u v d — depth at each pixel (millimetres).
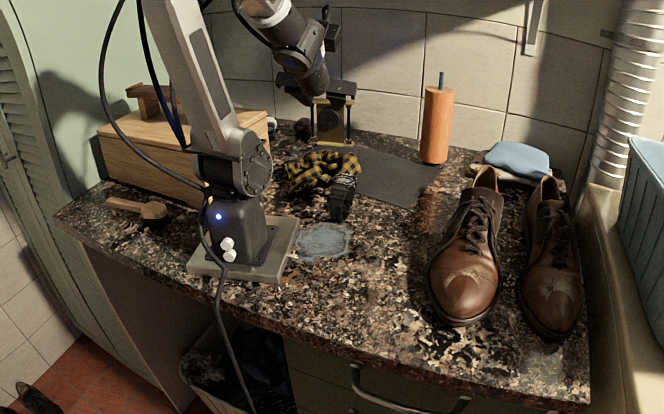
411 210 641
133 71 781
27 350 1138
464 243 482
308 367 558
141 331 945
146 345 971
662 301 320
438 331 427
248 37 930
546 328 394
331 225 607
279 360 1084
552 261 446
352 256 544
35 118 586
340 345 420
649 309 349
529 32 639
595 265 522
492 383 361
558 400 332
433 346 409
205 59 353
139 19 337
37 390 1116
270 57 940
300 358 552
